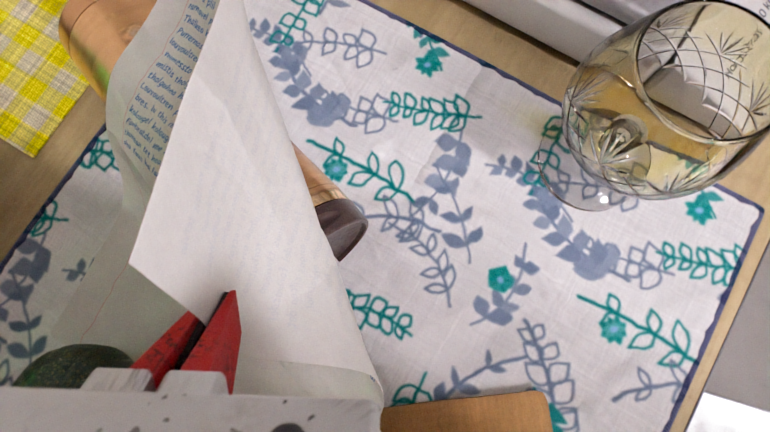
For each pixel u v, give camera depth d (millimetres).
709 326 293
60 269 309
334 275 200
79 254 310
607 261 302
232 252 161
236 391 285
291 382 287
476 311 297
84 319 301
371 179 316
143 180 272
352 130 323
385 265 304
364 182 316
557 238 305
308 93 329
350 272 304
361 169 318
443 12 340
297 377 224
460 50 333
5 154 326
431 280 302
